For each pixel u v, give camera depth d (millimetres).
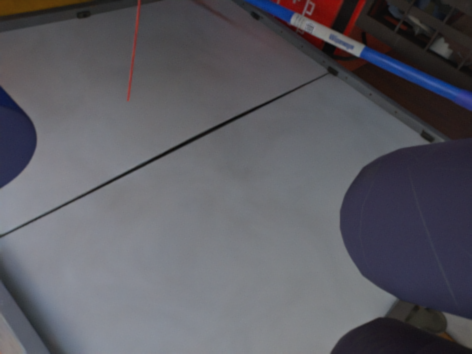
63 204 539
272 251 566
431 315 564
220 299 503
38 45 736
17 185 540
